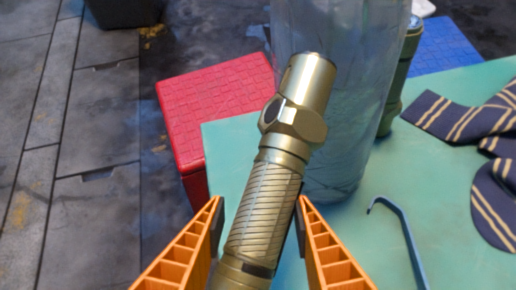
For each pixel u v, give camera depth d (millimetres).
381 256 287
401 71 289
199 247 120
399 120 371
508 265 275
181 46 1692
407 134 359
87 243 1111
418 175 330
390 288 272
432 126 359
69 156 1335
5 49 1808
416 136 357
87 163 1307
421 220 303
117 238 1113
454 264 278
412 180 327
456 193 315
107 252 1087
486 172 316
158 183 1226
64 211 1190
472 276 272
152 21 1791
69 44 1785
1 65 1727
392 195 320
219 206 158
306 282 280
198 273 117
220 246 304
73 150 1351
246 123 387
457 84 396
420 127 361
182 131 795
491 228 291
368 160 344
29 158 1346
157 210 1161
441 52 882
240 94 851
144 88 1532
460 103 378
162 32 1776
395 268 280
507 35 1538
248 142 371
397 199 317
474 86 391
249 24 1754
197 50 1663
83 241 1116
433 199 314
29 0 2101
